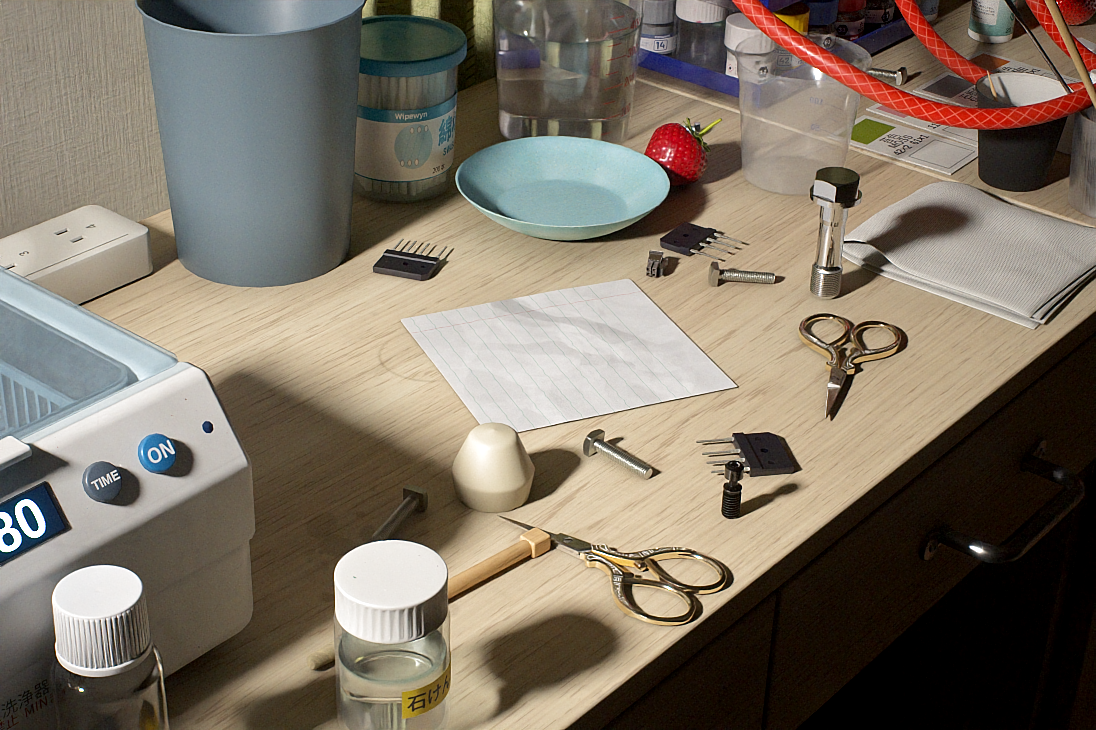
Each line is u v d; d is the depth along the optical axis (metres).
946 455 0.892
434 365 0.914
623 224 1.016
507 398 0.887
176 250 1.012
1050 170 1.139
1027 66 1.287
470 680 0.711
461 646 0.729
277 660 0.718
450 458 0.843
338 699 0.677
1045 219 1.060
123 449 0.653
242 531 0.694
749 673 0.800
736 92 1.213
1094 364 1.012
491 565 0.764
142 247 0.973
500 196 1.071
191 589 0.683
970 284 0.993
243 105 0.921
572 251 1.024
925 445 0.866
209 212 0.958
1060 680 1.211
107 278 0.962
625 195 1.074
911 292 0.995
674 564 0.779
